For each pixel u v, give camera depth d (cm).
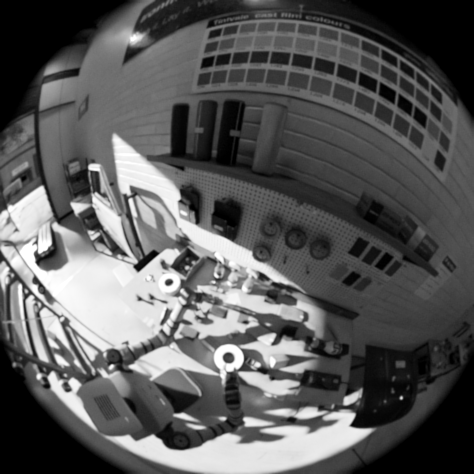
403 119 22.3
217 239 107.9
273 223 76.2
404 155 31.5
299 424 62.1
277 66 35.3
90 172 111.9
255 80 43.4
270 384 55.8
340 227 64.9
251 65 38.4
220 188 84.0
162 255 117.9
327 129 45.8
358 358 122.5
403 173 35.9
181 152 67.4
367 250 62.5
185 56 40.3
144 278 96.7
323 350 72.2
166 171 96.4
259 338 77.2
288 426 61.9
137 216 153.4
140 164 104.8
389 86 16.6
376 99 25.2
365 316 86.1
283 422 67.2
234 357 68.0
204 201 94.3
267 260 90.8
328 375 54.1
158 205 121.8
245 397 94.2
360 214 46.4
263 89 45.3
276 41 25.2
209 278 110.0
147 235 164.5
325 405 77.2
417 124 18.3
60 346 50.6
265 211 79.8
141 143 91.5
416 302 54.3
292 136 54.5
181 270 110.0
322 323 89.9
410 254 32.9
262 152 50.0
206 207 96.3
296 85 38.8
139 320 138.4
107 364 28.7
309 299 99.9
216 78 47.5
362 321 90.2
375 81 19.5
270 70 37.8
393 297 65.6
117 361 32.9
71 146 171.0
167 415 25.1
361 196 48.6
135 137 90.4
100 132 108.1
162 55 39.8
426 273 43.9
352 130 40.4
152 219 139.0
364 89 25.4
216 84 49.8
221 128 50.6
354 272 72.5
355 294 79.5
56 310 84.0
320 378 51.7
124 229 117.2
